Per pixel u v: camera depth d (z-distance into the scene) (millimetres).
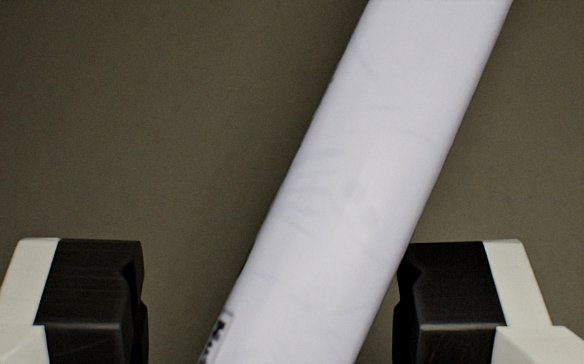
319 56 326
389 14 102
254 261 98
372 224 97
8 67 360
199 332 291
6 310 95
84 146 334
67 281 100
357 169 98
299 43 331
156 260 306
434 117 100
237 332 96
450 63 101
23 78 356
